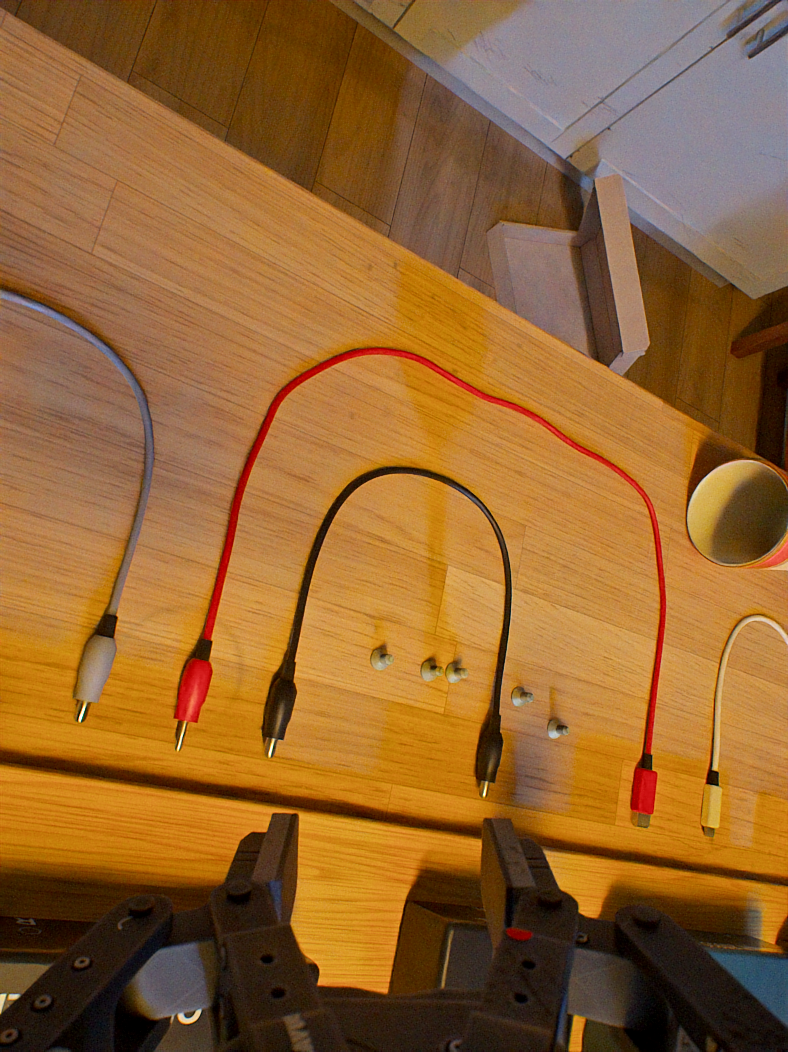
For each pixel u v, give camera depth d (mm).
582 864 464
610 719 507
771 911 551
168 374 378
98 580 349
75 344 356
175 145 394
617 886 477
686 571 566
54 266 356
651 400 569
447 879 413
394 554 434
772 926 550
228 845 354
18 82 357
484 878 200
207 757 365
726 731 568
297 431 411
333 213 440
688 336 2077
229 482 388
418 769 426
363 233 450
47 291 353
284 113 1490
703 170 1693
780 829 587
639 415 559
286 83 1500
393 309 455
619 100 1557
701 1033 129
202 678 356
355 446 429
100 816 327
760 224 1811
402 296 459
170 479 372
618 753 507
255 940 137
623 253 1544
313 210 433
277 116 1481
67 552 344
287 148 1484
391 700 422
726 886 529
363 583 421
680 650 552
